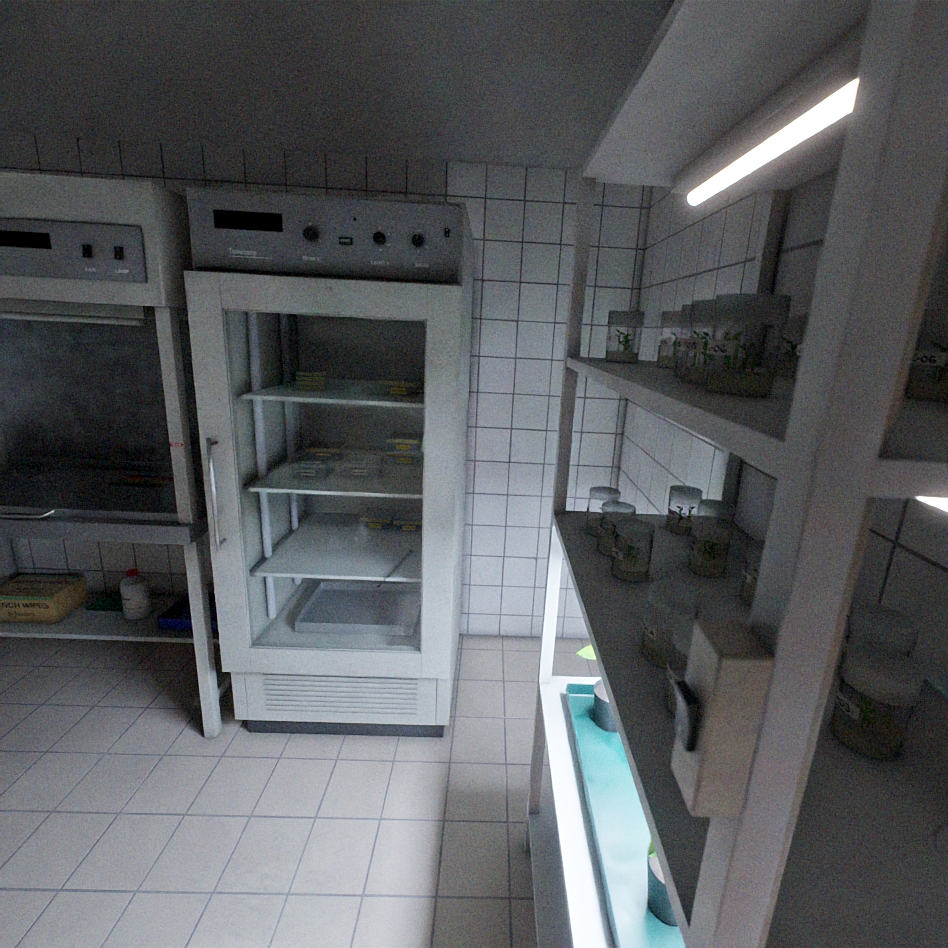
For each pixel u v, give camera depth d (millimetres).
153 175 1902
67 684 1964
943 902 390
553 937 1110
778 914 376
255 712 1716
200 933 1200
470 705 1968
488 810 1545
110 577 2307
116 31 1794
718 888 319
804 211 966
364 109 1869
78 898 1257
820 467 245
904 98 206
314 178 1916
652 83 614
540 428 2174
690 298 1507
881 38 215
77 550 2271
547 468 2219
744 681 272
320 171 1910
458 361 1394
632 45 1836
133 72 1826
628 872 842
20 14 1776
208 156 1890
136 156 1886
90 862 1340
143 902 1256
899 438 305
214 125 1873
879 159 213
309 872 1345
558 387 2132
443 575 1554
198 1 1777
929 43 201
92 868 1326
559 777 1018
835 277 237
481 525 2281
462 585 2352
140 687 1969
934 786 494
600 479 2237
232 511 1489
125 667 2074
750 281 1158
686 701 287
